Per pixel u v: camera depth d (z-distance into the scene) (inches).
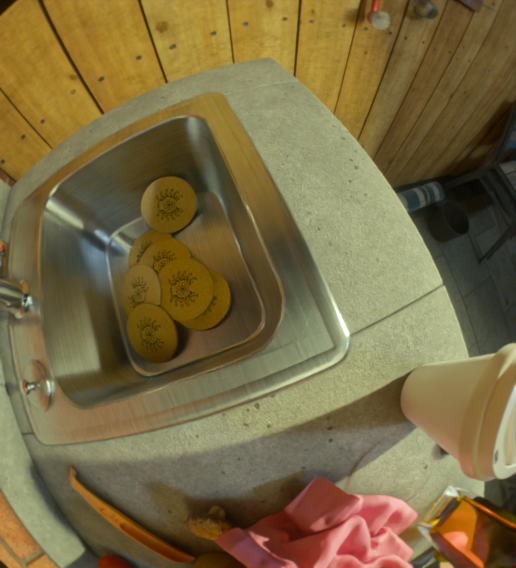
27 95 5.83
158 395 7.23
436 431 4.45
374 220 8.69
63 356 8.40
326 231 8.57
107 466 6.50
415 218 48.68
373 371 7.47
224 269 15.24
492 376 3.17
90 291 12.48
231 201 11.95
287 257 8.25
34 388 6.69
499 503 27.29
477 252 47.03
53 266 9.54
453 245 47.31
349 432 7.01
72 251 11.59
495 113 23.33
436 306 7.93
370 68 15.86
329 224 8.63
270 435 7.04
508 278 45.46
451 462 6.38
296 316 7.82
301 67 14.99
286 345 7.62
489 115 24.25
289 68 14.90
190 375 7.66
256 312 14.65
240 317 14.58
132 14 5.44
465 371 4.37
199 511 6.22
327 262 8.31
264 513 6.25
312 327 7.74
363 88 18.77
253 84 10.80
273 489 6.53
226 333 14.38
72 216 11.69
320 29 10.92
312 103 10.31
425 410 5.22
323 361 7.43
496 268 46.09
